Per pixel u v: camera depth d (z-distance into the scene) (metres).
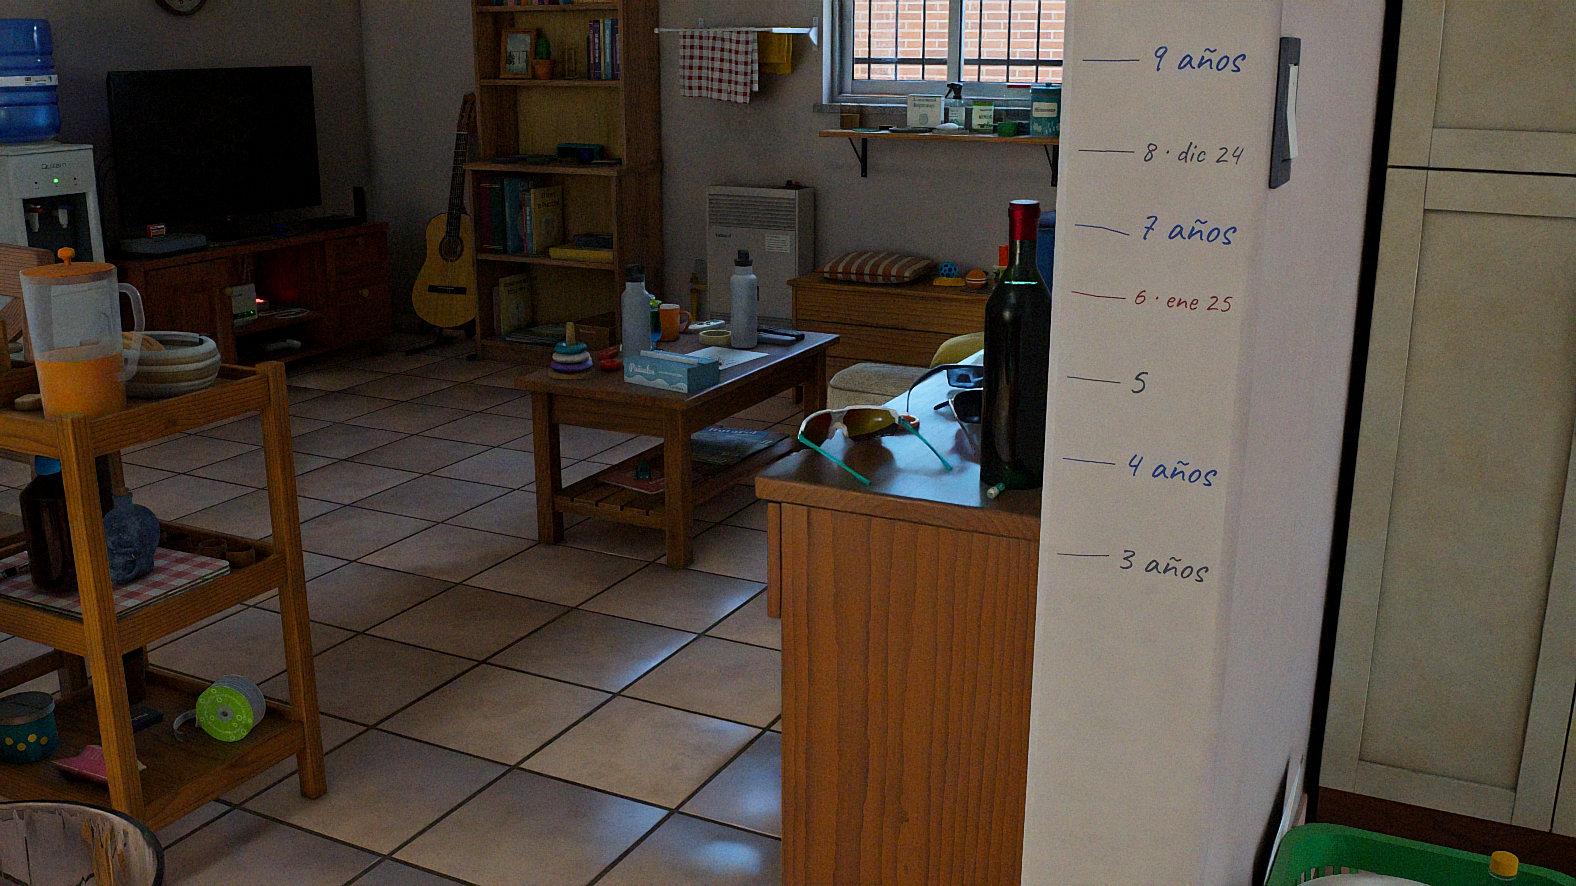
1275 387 1.357
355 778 2.510
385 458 4.458
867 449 1.648
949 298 4.748
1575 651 2.055
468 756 2.593
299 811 2.398
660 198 5.629
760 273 5.362
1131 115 1.194
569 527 3.833
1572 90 1.893
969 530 1.453
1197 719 1.296
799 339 4.035
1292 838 1.874
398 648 3.056
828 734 1.597
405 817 2.384
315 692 2.406
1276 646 1.652
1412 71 1.970
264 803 2.422
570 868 2.240
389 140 6.196
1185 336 1.218
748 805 2.430
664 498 3.634
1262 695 1.584
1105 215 1.224
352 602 3.307
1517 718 2.122
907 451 1.640
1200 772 1.307
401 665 2.972
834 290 4.950
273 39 5.687
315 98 5.932
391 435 4.721
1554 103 1.907
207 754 2.319
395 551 3.641
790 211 5.254
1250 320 1.194
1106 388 1.261
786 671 1.602
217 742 2.360
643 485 3.710
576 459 4.459
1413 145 1.993
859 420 1.673
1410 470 2.108
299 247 5.584
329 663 2.979
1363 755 2.242
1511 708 2.123
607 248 5.525
